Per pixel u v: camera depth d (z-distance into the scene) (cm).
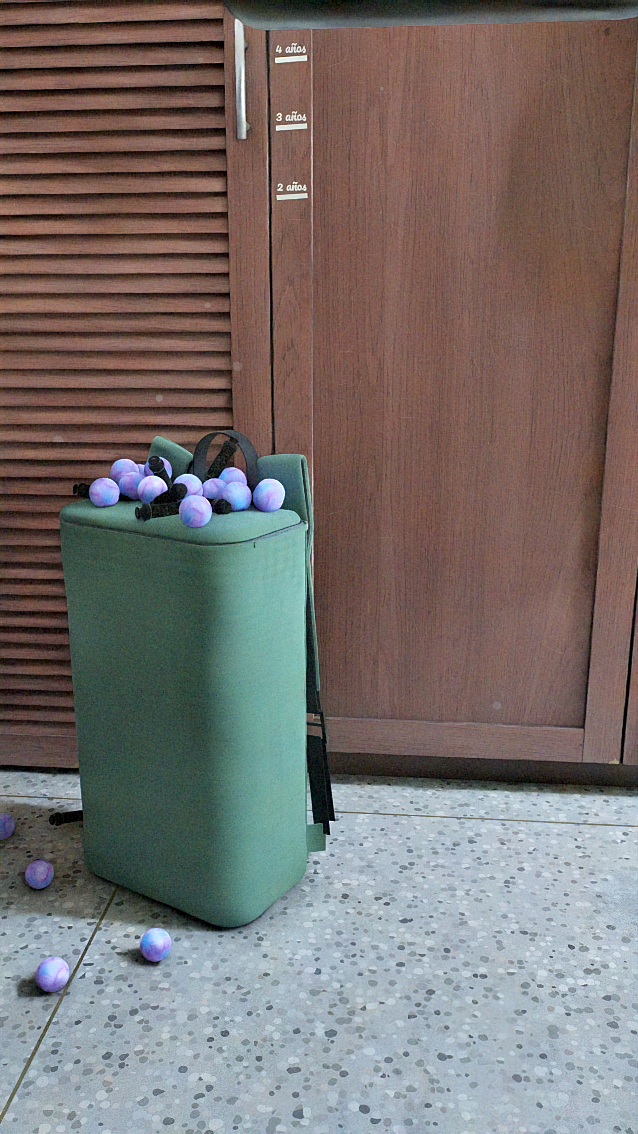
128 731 115.8
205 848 114.2
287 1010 104.2
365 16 31.9
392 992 106.9
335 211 129.7
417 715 147.8
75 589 116.2
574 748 145.9
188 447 140.5
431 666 145.5
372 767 155.3
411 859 132.3
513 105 124.2
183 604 107.2
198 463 124.5
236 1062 97.1
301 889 125.7
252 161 128.4
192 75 126.8
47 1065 96.8
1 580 149.0
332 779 154.6
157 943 110.4
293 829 121.2
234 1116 90.6
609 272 128.3
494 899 123.4
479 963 111.5
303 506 116.5
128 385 138.3
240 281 132.6
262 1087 94.0
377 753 149.4
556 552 139.0
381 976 109.4
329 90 125.9
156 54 126.6
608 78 122.3
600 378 132.0
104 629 114.4
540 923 118.6
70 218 133.7
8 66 128.6
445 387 134.4
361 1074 95.5
